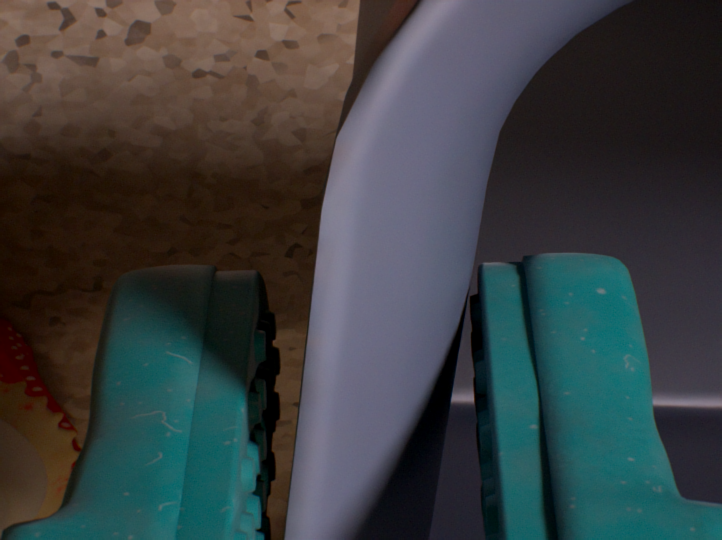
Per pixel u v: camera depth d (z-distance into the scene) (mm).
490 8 124
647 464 127
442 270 138
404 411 139
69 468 391
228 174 394
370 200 127
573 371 136
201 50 374
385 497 141
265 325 150
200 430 133
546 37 132
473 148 136
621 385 136
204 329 143
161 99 380
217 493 127
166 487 126
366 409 135
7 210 392
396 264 132
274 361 153
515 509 124
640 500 123
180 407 135
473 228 143
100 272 406
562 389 135
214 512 125
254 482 132
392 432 139
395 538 145
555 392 134
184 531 123
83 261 403
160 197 396
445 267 138
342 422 133
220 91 381
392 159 127
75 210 395
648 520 121
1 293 406
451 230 137
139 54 373
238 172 394
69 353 419
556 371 136
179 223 400
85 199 393
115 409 136
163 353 140
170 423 133
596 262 149
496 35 127
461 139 133
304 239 408
